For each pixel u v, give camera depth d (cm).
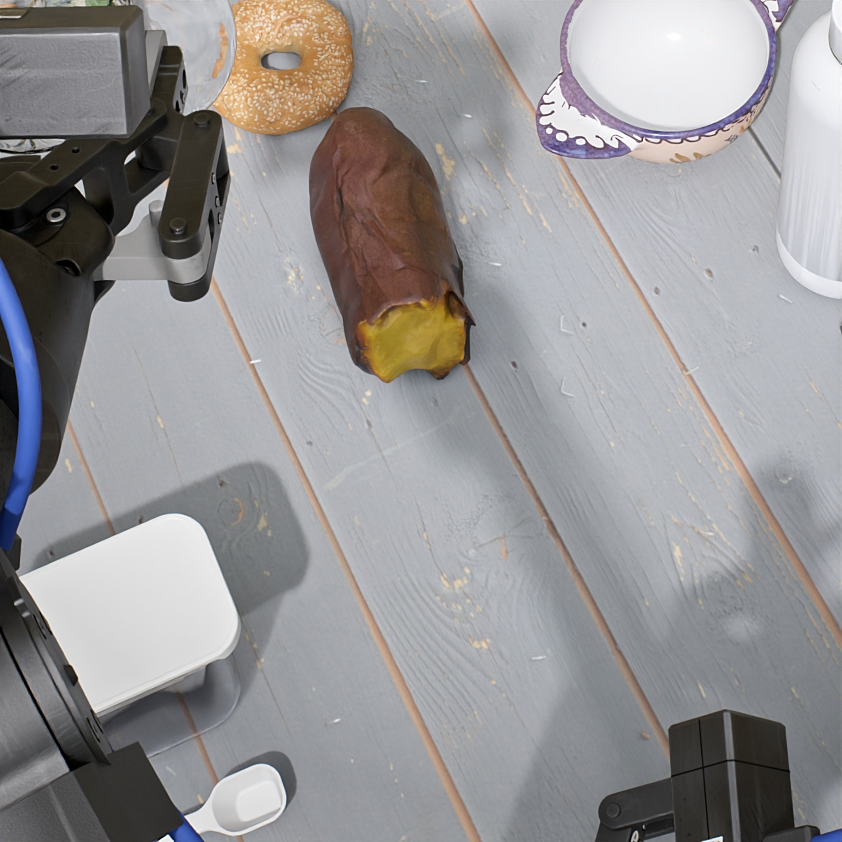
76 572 97.2
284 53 124.1
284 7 122.5
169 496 110.1
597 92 119.8
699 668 104.4
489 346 113.9
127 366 114.0
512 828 100.8
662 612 106.0
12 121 57.4
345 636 105.9
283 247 117.4
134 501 110.0
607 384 112.5
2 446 57.4
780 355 113.0
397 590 107.1
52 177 64.4
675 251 116.4
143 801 49.8
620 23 121.1
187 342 114.7
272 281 116.4
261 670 105.2
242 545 108.6
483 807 101.3
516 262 116.4
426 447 111.0
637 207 117.9
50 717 48.3
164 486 110.4
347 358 113.8
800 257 111.9
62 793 47.8
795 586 106.4
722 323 114.1
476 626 105.9
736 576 106.8
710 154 116.2
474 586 107.0
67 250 62.8
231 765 102.8
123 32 56.8
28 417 52.5
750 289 115.0
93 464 111.2
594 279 115.7
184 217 63.7
